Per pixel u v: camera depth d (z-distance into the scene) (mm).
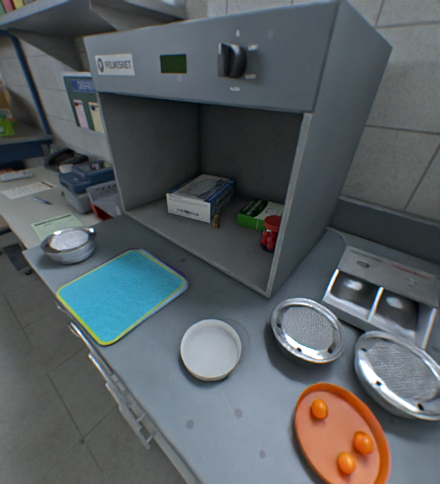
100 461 894
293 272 500
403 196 554
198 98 337
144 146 633
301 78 243
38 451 912
